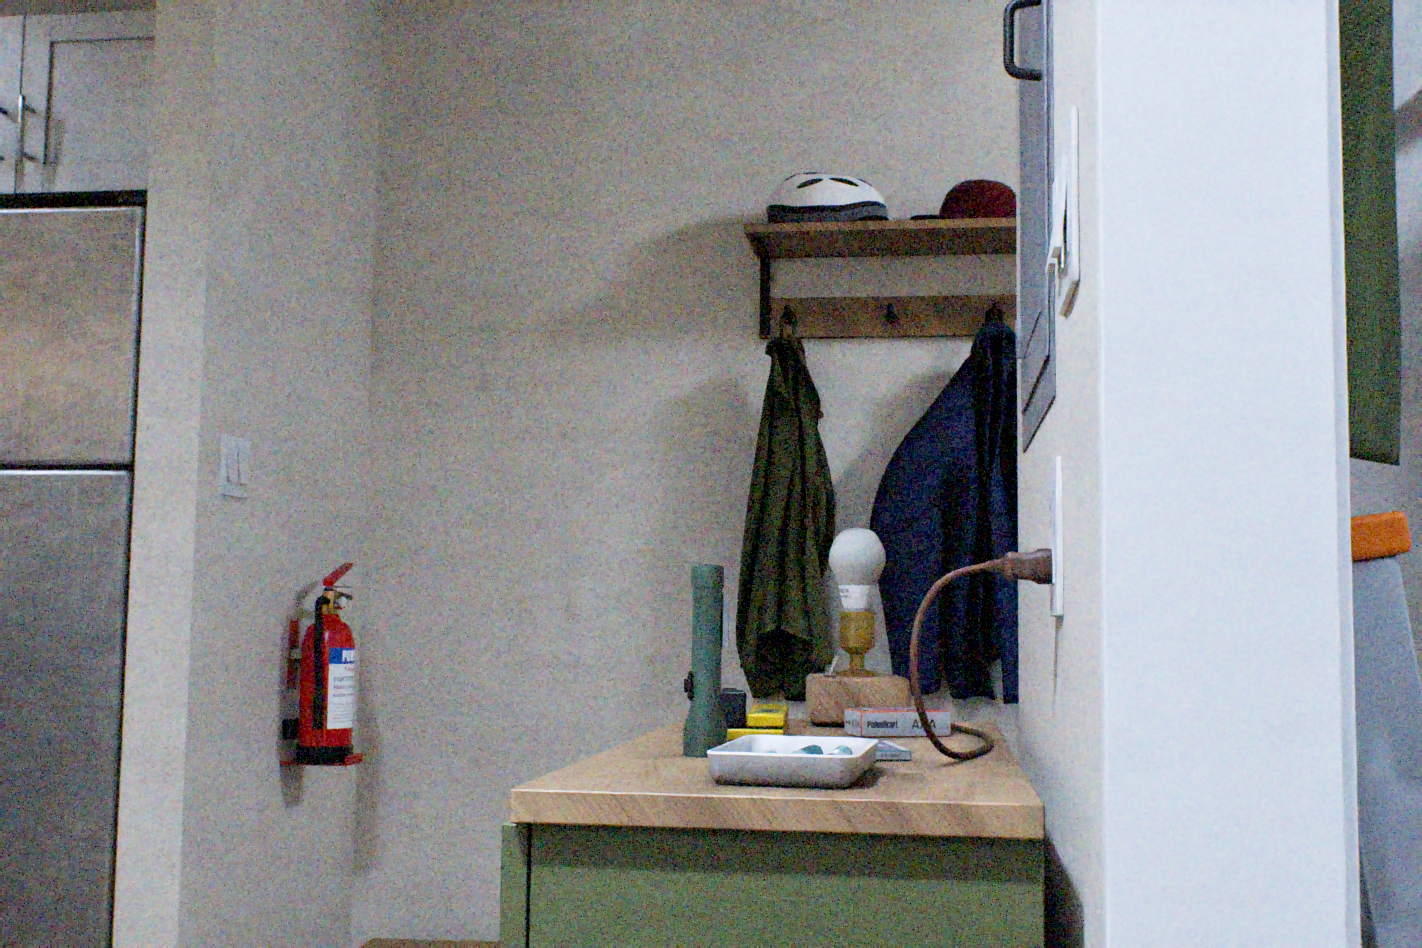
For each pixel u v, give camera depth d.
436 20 3.634
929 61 3.462
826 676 1.544
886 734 1.411
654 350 3.489
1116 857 0.809
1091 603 0.892
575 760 3.429
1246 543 0.814
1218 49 0.840
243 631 2.924
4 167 3.087
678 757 1.187
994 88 3.436
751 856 0.951
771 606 3.256
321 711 3.052
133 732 2.713
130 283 2.849
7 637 2.819
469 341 3.551
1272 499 0.815
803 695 3.348
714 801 0.946
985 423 3.232
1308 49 0.833
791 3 3.518
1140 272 0.835
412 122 3.619
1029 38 1.388
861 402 3.413
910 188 3.442
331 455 3.351
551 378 3.516
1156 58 0.844
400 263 3.591
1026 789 0.994
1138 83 0.844
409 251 3.591
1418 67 1.537
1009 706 3.310
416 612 3.510
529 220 3.557
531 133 3.576
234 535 2.886
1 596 2.828
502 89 3.595
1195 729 0.809
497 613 3.484
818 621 3.260
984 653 3.319
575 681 3.445
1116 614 0.820
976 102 3.439
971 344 3.392
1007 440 3.262
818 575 3.279
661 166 3.526
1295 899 0.795
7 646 2.817
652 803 0.951
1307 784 0.799
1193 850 0.804
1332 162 0.831
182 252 2.783
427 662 3.496
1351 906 0.796
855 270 3.442
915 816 0.928
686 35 3.546
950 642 3.242
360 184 3.521
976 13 3.457
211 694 2.794
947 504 3.253
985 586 3.324
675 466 3.458
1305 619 0.807
